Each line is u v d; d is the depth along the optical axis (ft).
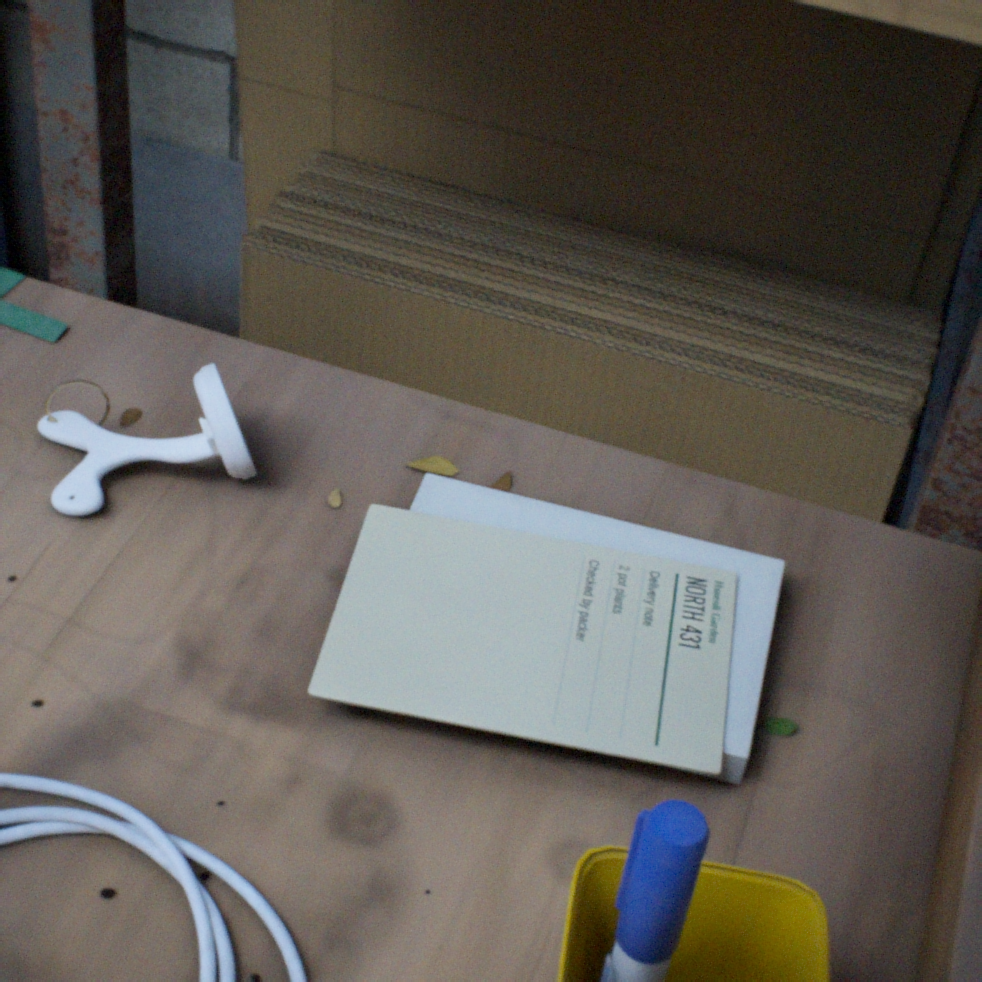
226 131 6.830
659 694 2.072
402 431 2.482
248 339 3.610
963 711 2.136
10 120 7.122
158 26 6.632
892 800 2.059
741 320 3.420
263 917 1.837
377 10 3.536
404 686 2.042
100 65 2.708
